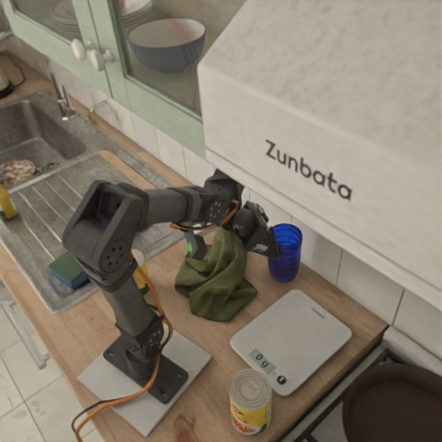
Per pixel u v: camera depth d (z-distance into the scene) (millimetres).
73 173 1506
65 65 925
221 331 1006
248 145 292
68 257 1169
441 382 852
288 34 266
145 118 751
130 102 766
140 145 1595
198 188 858
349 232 256
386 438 816
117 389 914
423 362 913
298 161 260
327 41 250
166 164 1500
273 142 270
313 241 1058
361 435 823
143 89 706
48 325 1054
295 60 256
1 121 1892
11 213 1342
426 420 835
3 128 1910
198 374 935
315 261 1092
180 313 1050
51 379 1952
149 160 1527
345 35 246
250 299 1057
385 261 245
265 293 1075
